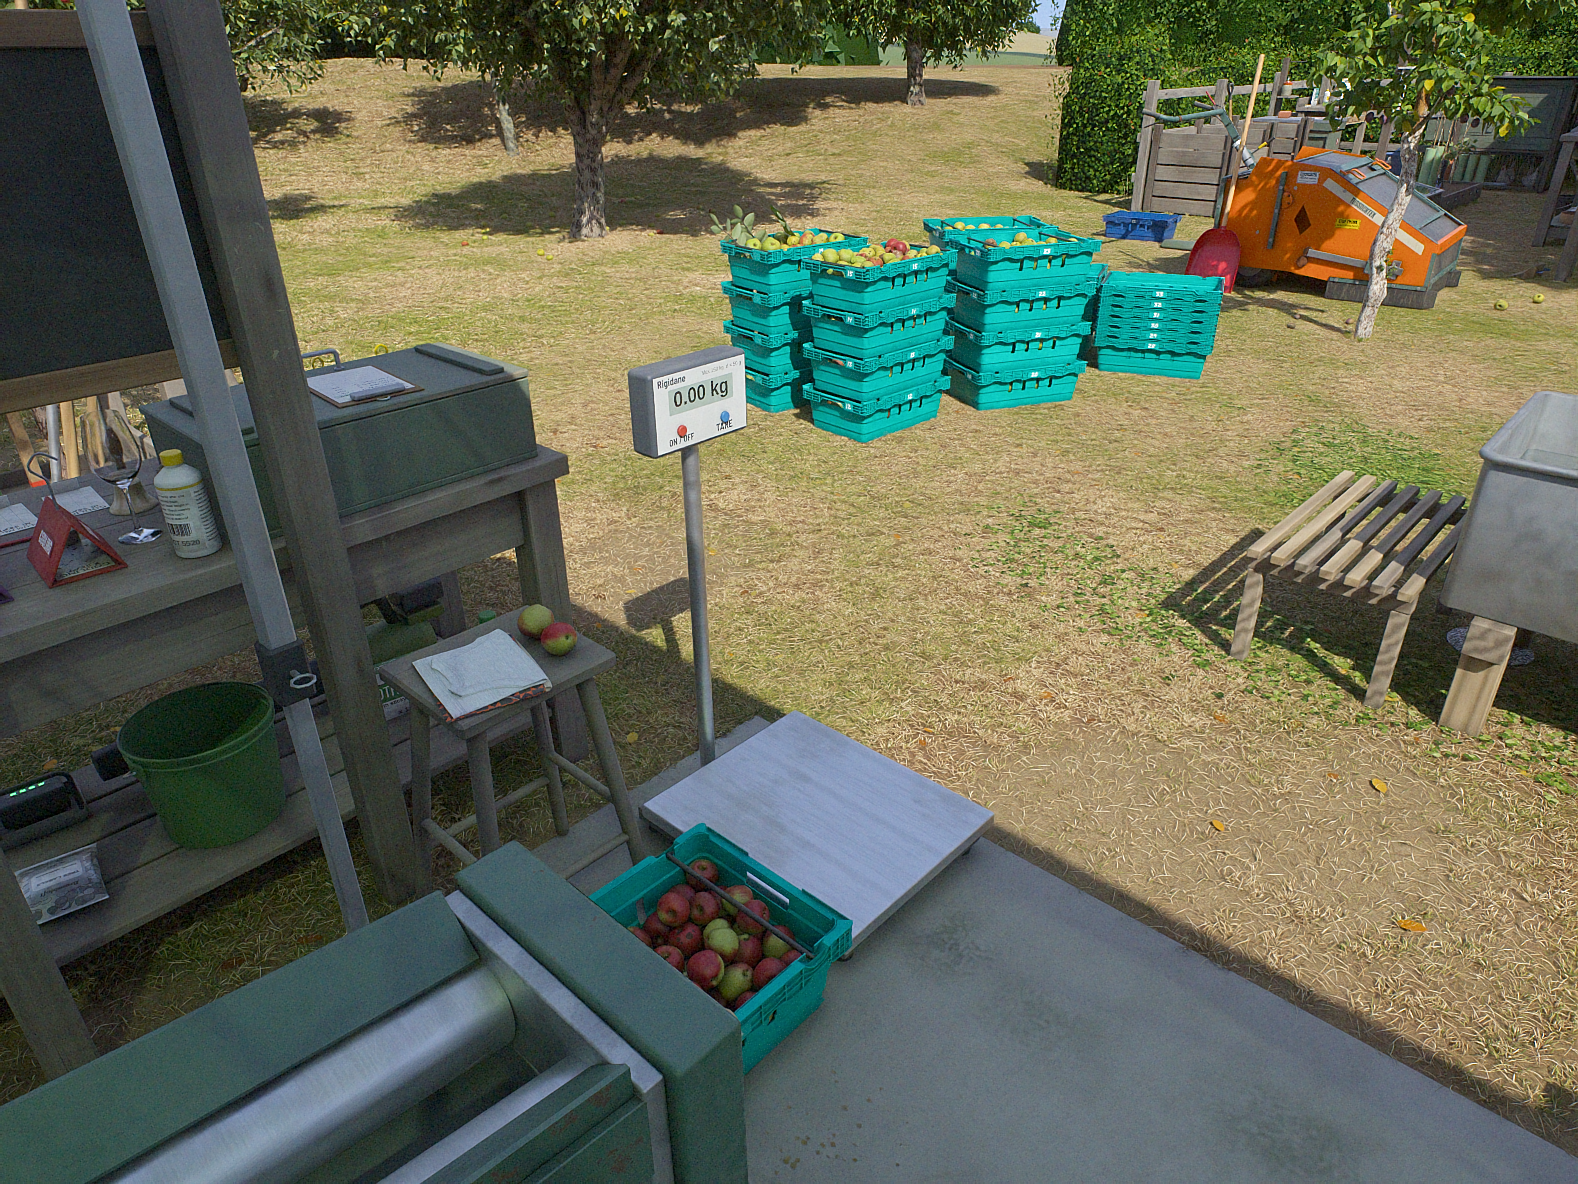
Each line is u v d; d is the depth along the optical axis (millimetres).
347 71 22264
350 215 10841
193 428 1800
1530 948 2009
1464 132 12232
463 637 1918
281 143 14691
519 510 2229
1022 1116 1699
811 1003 1864
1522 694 2790
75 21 1372
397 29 8047
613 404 5177
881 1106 1718
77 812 2095
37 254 1425
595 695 1896
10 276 1411
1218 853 2244
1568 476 2275
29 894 1870
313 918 2114
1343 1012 1881
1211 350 5319
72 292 1468
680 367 1970
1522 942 2023
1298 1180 1598
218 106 1457
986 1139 1664
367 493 1941
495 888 1061
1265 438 4593
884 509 3936
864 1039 1834
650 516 3903
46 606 1620
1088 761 2550
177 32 1395
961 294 4930
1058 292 4800
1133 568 3462
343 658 1867
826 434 4710
